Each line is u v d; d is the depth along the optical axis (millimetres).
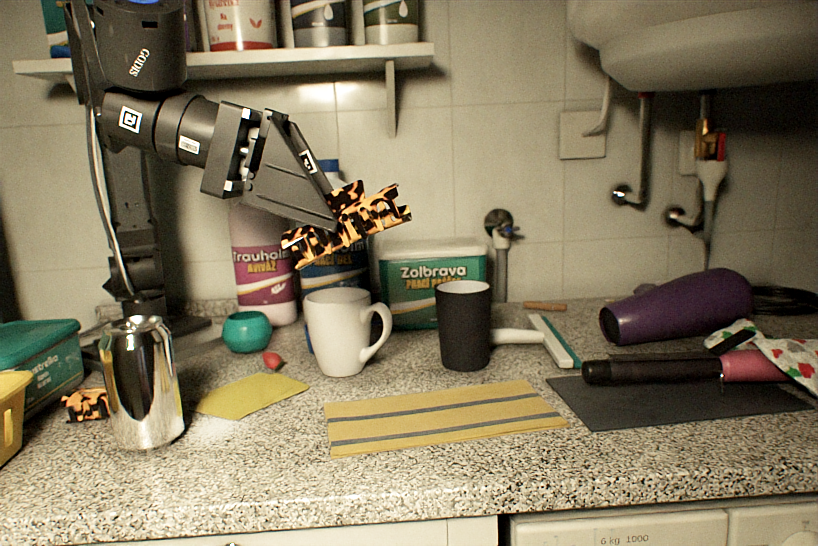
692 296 759
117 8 384
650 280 1060
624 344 767
